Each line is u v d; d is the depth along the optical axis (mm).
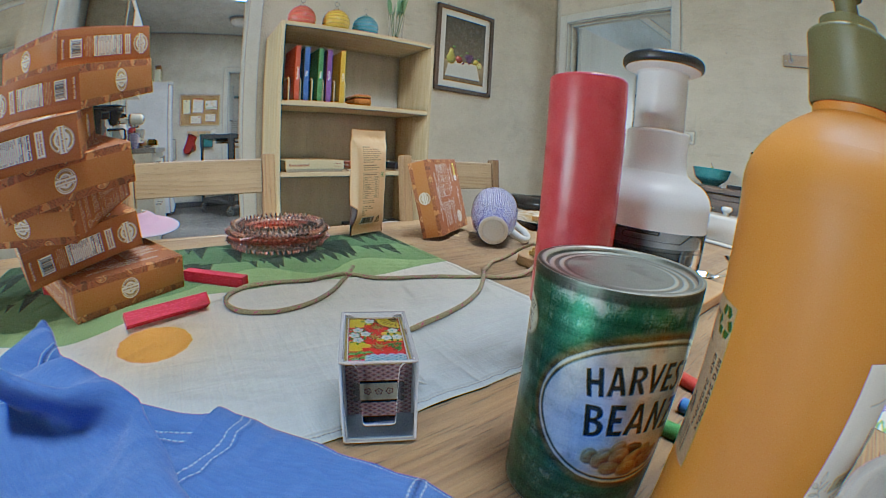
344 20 1692
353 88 2075
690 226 265
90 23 1844
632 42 3576
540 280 150
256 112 1827
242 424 188
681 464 123
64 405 133
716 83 1978
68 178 232
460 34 2389
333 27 1607
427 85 1981
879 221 60
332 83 1840
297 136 1965
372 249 583
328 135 2063
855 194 65
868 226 62
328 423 206
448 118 2512
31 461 109
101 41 256
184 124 4927
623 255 180
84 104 225
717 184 1872
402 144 2241
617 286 133
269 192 933
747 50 1767
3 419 117
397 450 192
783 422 83
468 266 530
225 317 323
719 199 1722
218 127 5244
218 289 384
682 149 277
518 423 167
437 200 658
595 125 221
